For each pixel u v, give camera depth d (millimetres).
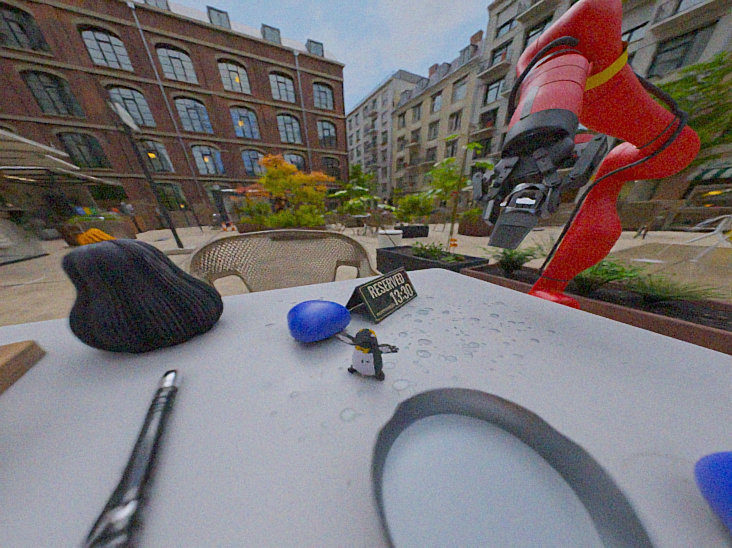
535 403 155
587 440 130
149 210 10842
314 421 144
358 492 107
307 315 215
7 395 170
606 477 92
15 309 1831
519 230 247
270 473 116
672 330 731
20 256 3856
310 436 135
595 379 176
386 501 101
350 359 204
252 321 280
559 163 263
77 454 127
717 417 142
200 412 152
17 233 3922
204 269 756
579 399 158
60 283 2526
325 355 211
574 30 268
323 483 111
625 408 150
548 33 287
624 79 309
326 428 140
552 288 603
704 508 100
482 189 313
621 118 346
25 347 201
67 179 7824
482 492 104
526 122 265
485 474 111
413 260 1805
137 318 203
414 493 104
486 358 203
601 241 477
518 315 284
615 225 469
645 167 405
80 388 175
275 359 206
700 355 202
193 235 8090
